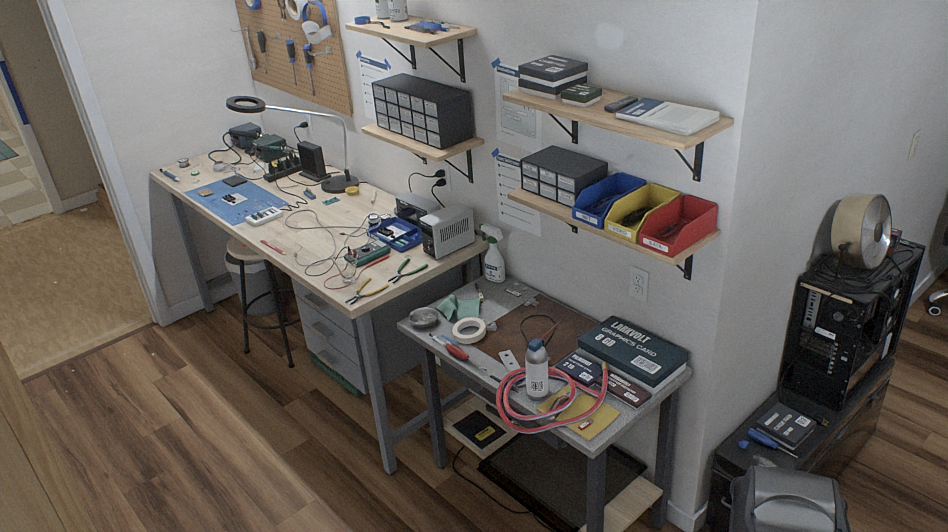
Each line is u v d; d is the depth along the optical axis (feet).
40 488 3.819
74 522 4.012
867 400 8.835
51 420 11.020
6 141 22.090
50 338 12.901
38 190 18.681
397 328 8.982
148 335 12.793
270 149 11.537
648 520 8.791
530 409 7.073
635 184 7.050
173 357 12.195
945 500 8.775
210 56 11.965
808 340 8.241
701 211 6.595
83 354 12.400
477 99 8.371
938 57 8.852
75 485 9.853
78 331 13.037
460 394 10.091
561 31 7.040
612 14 6.522
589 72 6.983
